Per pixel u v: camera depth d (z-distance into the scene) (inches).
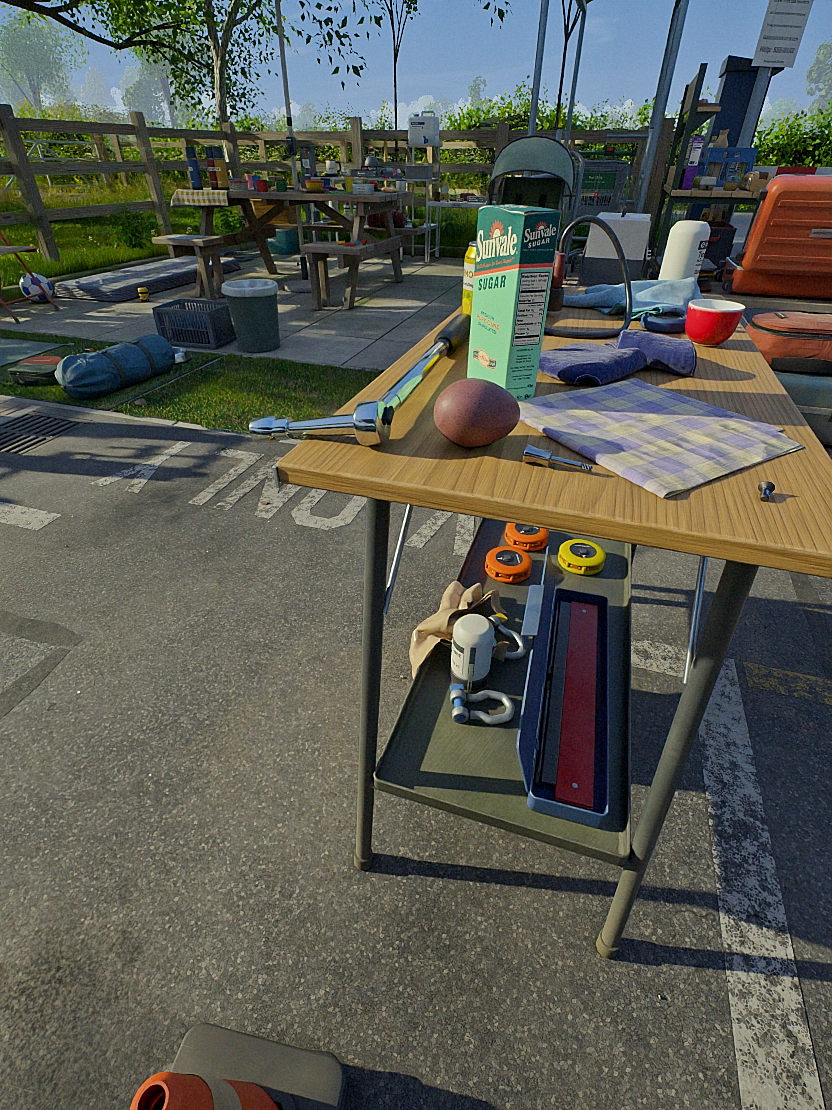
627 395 23.16
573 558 46.29
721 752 43.36
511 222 19.04
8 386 109.65
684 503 16.27
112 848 37.06
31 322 154.13
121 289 175.66
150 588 59.43
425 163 235.72
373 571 23.39
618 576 46.52
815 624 55.48
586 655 37.96
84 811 39.14
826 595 59.24
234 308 125.83
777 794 40.56
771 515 15.75
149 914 33.85
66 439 90.55
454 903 34.47
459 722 34.22
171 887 35.11
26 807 39.35
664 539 15.43
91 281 183.34
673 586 60.32
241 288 122.47
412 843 37.47
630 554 47.55
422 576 61.46
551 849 37.21
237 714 46.05
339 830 38.16
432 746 32.92
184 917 33.73
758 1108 27.06
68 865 36.16
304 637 53.51
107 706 46.63
